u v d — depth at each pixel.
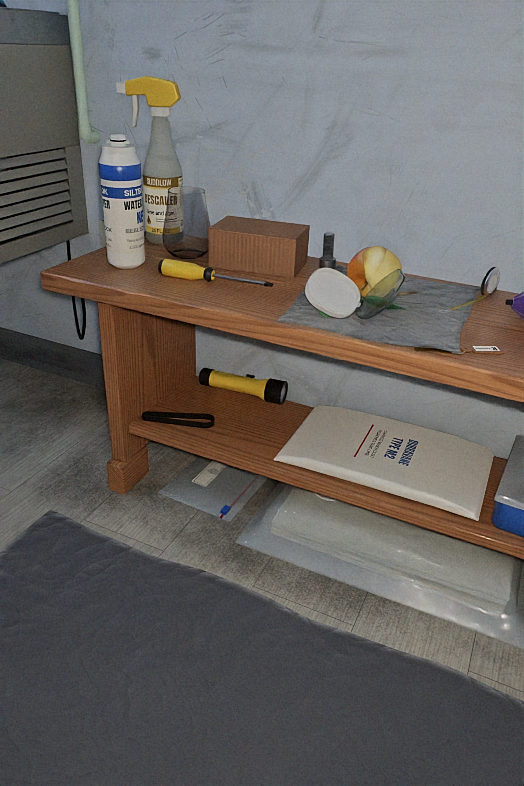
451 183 1.032
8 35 1.082
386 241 1.122
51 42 1.172
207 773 0.768
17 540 1.099
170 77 1.160
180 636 0.941
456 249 1.076
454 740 0.817
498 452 1.211
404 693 0.871
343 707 0.852
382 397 1.267
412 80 0.990
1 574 1.029
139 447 1.249
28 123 1.169
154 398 1.256
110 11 1.154
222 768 0.774
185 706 0.843
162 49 1.143
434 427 1.247
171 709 0.838
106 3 1.150
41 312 1.585
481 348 0.841
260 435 1.176
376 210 1.105
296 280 1.061
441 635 0.972
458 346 0.840
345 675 0.892
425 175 1.044
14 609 0.970
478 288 1.062
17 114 1.141
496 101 0.953
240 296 0.983
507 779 0.777
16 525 1.147
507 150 0.976
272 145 1.134
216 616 0.974
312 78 1.053
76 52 1.178
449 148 1.010
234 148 1.168
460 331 0.893
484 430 1.203
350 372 1.274
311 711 0.845
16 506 1.193
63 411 1.501
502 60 0.927
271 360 1.345
